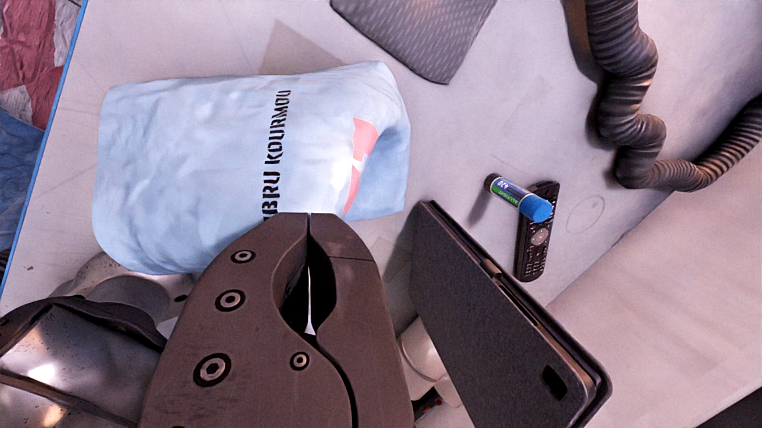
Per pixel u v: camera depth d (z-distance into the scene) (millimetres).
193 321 77
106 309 239
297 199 152
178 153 175
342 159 171
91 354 211
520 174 383
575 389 158
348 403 67
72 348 204
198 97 190
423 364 413
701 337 428
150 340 258
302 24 234
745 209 447
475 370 267
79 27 200
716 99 413
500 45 287
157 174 173
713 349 414
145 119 186
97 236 177
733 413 435
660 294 483
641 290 505
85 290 274
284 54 241
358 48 254
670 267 487
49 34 697
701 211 486
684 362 430
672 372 436
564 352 174
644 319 486
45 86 743
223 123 179
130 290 269
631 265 531
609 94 334
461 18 258
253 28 226
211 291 85
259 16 223
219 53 228
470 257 249
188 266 185
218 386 65
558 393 176
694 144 452
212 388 65
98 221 175
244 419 61
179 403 62
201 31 218
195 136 178
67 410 192
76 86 215
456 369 308
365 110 190
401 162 278
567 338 180
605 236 516
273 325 80
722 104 422
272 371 70
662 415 425
